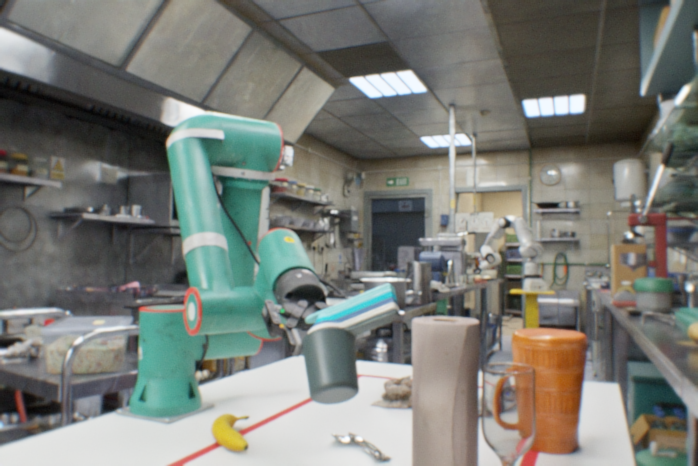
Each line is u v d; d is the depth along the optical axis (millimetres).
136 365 1643
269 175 1194
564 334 941
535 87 4857
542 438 912
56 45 2682
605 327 3150
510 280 10530
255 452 911
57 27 2644
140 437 978
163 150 4373
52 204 3418
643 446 2554
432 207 7965
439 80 4700
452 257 4564
